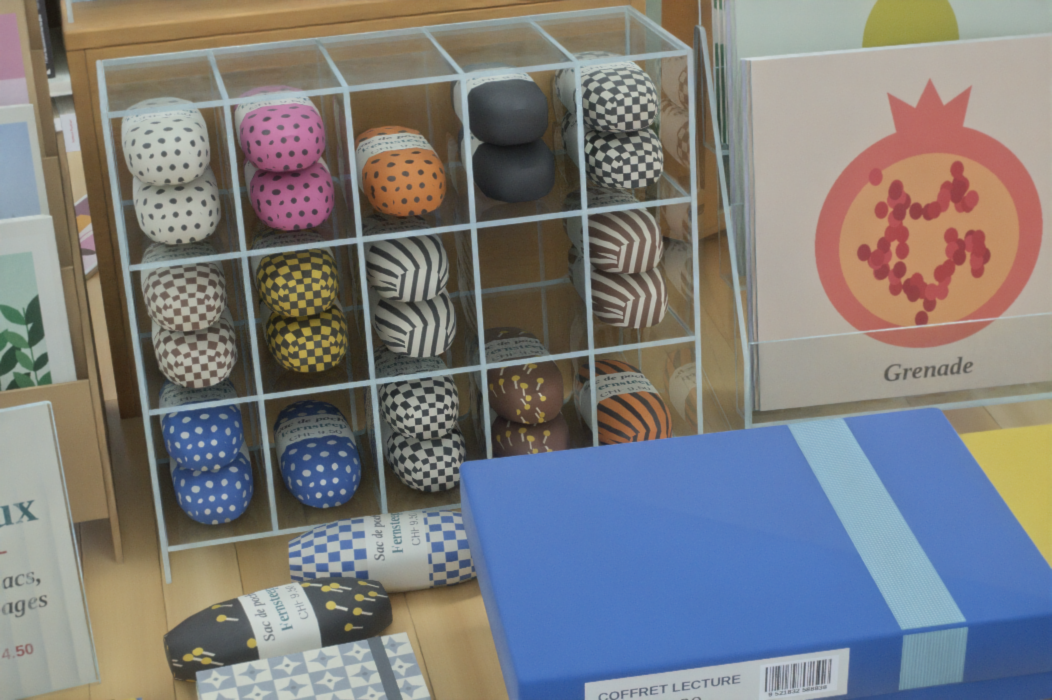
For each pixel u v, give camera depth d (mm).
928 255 1168
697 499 980
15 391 1054
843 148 1142
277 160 1022
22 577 978
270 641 995
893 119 1142
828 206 1151
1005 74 1144
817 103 1132
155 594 1075
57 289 1067
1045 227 1174
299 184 1038
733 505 975
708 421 1217
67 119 3023
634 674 868
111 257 1184
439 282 1064
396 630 1042
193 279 1051
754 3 1144
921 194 1157
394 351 1091
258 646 993
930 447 1016
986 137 1153
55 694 1003
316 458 1102
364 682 955
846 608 900
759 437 1029
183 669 991
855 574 922
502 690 997
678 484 992
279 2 1146
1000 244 1173
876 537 947
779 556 936
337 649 978
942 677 899
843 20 1154
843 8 1152
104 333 1336
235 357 1077
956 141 1151
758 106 1128
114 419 1238
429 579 1061
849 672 888
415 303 1088
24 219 1055
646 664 868
